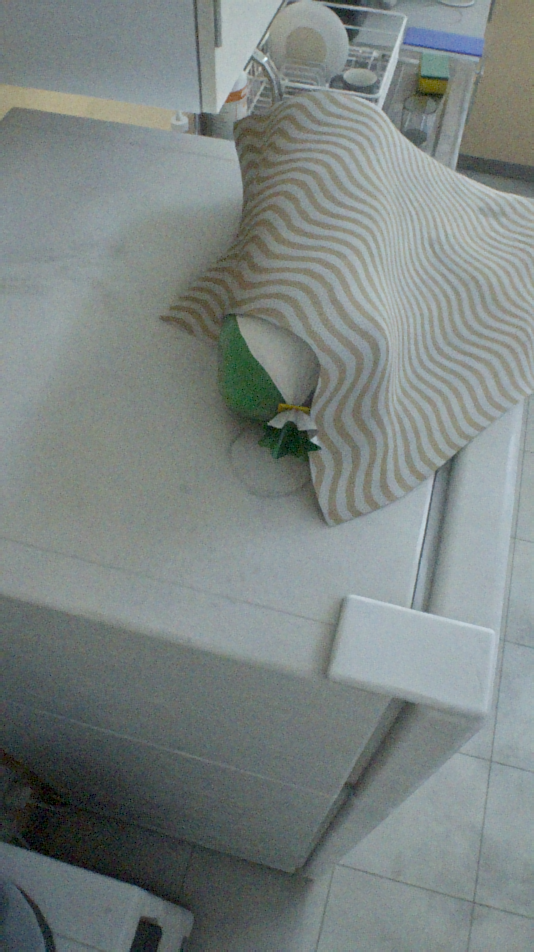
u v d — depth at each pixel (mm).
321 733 573
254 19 853
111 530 524
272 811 965
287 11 1677
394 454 550
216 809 1093
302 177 543
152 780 1022
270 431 489
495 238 695
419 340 593
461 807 1764
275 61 1778
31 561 509
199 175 748
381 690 454
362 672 458
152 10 725
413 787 646
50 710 798
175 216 712
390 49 1959
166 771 924
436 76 1808
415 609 511
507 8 2588
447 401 591
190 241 692
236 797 947
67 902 811
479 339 626
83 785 1306
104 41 765
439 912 1640
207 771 845
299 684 485
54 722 853
